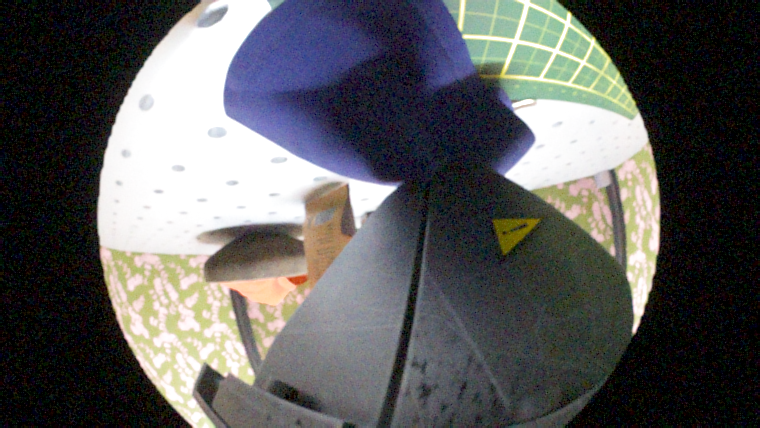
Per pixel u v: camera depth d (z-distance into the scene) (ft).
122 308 0.545
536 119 0.418
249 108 0.216
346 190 0.696
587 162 0.838
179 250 1.338
